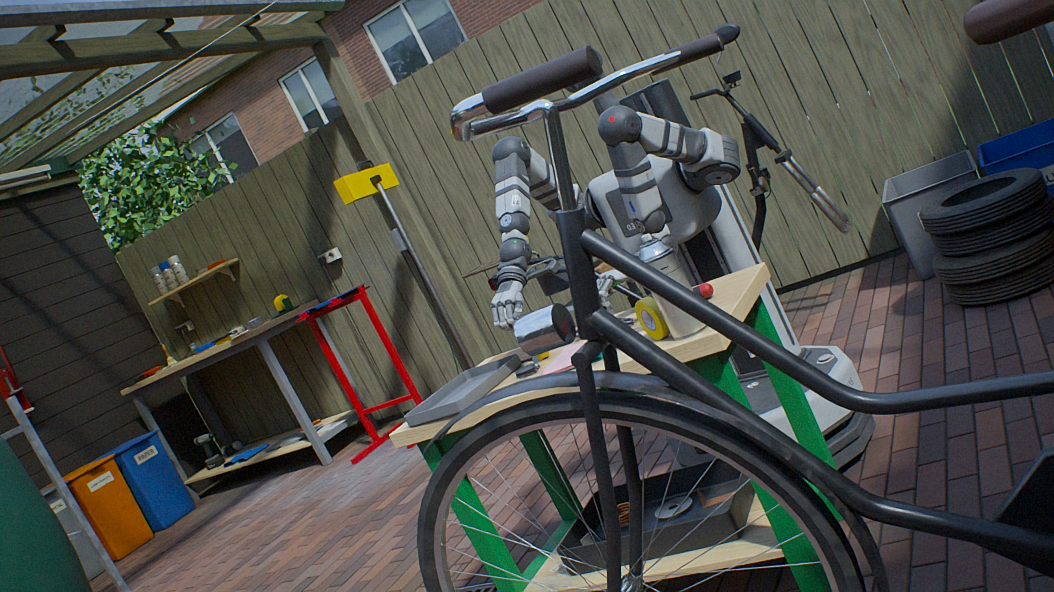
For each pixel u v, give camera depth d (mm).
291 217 5133
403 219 4702
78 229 5714
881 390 2462
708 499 1907
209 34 3864
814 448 1842
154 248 5705
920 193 3165
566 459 3155
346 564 3058
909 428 2145
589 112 4188
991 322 2554
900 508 1041
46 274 5404
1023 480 1024
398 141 4668
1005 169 3016
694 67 3914
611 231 2171
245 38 4062
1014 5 790
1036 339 2282
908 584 1540
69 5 3008
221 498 5279
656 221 1865
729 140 1960
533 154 2077
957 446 1938
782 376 1819
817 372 1033
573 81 764
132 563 4555
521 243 1883
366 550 3119
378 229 4906
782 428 2008
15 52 2977
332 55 4572
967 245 2666
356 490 4042
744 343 1051
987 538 999
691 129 1896
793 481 1084
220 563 3794
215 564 3816
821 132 3782
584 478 2877
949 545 1587
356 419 5194
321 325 5223
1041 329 2327
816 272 3998
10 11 2790
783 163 3328
